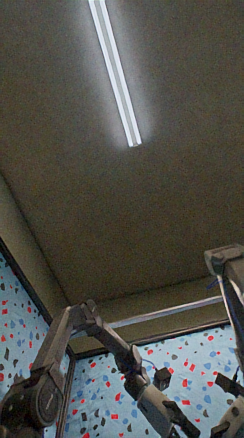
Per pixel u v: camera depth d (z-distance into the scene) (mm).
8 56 2046
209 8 1917
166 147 2360
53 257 2885
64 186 2521
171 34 1984
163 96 2174
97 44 2011
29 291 1384
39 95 2168
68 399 1407
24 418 388
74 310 631
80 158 2402
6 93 2161
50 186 2521
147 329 2594
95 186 2523
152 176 2480
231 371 1268
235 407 628
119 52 2035
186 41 2004
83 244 2811
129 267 2947
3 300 1183
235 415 624
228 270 523
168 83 2131
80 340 2718
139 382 770
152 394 723
